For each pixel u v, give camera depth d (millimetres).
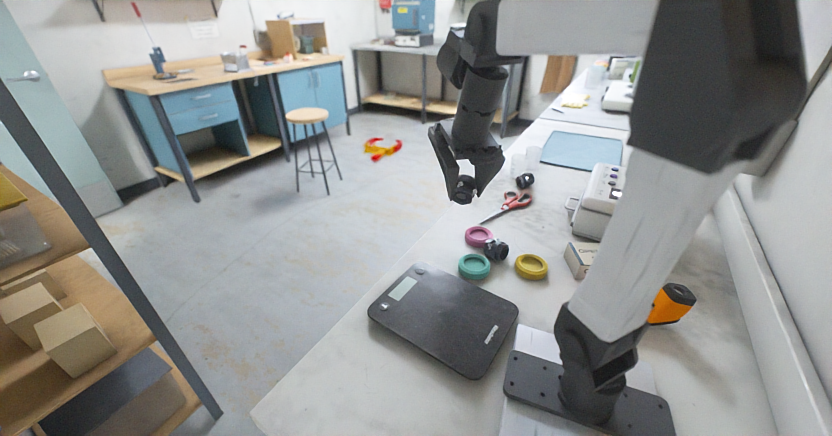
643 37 232
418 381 470
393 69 4860
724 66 188
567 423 405
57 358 830
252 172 3151
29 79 1968
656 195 256
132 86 2231
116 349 947
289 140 3293
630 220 284
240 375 1422
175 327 1637
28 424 778
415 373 480
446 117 4629
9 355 933
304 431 416
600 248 320
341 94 3683
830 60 593
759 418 425
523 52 348
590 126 1432
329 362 496
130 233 2319
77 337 849
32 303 940
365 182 2956
